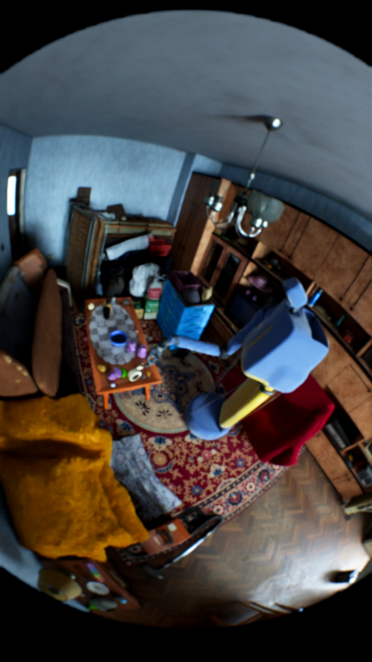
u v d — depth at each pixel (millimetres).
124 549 686
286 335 947
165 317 2641
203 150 2175
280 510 1244
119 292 2957
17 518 289
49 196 2199
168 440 1714
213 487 1419
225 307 2997
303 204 1975
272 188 2284
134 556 656
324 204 1734
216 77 326
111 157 2284
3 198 1147
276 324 1050
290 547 807
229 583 465
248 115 649
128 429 1677
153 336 2725
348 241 1345
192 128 1213
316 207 1838
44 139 1410
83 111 767
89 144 1917
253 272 2695
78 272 2455
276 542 898
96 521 585
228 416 1665
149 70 296
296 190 1988
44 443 822
